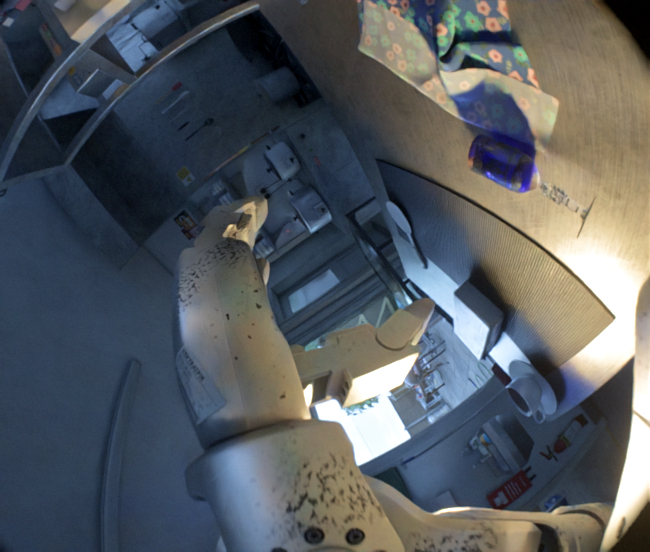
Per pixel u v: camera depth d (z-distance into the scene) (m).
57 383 0.610
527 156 0.137
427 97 0.223
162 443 0.967
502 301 0.332
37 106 0.123
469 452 1.068
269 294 3.830
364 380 0.083
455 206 0.331
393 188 0.503
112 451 0.639
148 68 0.307
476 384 3.054
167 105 1.402
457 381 4.136
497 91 0.126
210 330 0.064
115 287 1.354
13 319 0.499
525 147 0.143
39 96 0.112
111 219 1.092
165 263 2.114
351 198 1.649
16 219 0.635
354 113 0.417
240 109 1.608
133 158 1.508
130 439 0.807
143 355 1.282
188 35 0.290
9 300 0.503
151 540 0.439
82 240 1.199
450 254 0.441
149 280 1.788
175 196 1.792
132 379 1.038
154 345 1.434
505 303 0.325
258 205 0.158
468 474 0.957
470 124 0.195
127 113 1.306
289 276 3.925
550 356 0.233
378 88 0.292
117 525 0.368
